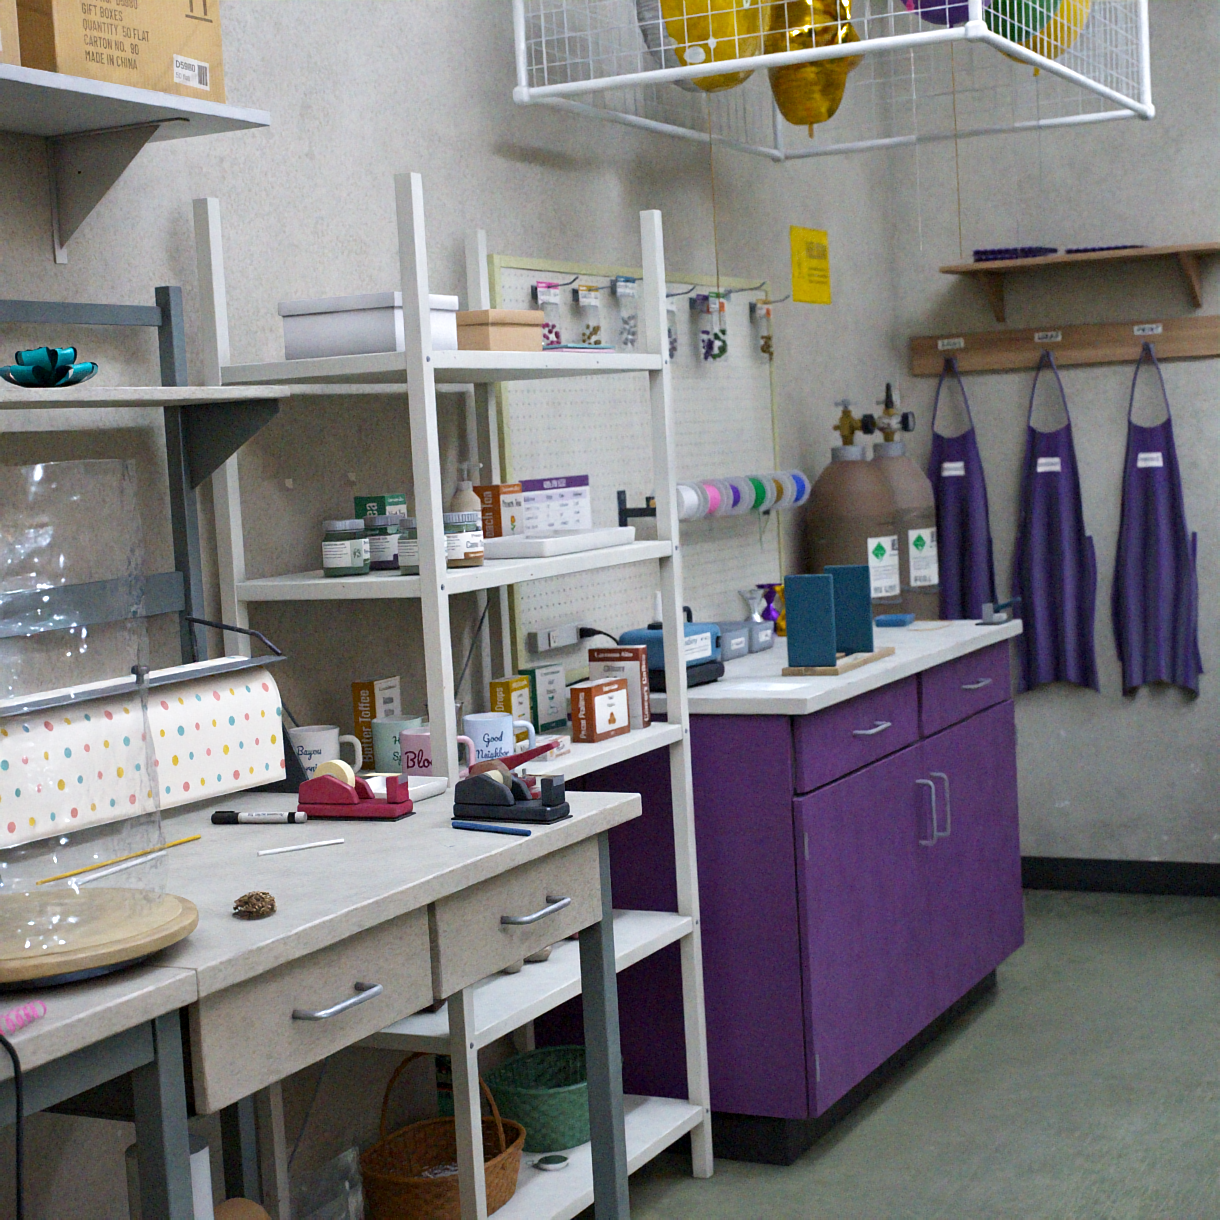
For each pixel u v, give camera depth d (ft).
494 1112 11.577
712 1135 13.621
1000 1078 14.931
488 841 8.853
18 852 9.224
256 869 8.538
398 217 10.434
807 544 18.721
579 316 14.716
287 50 11.910
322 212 12.189
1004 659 16.908
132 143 9.966
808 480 18.766
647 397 15.647
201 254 10.978
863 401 20.032
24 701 8.963
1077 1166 13.107
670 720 13.071
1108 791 20.366
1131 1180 12.817
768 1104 13.350
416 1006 8.270
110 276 10.552
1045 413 20.291
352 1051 12.326
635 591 15.421
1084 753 20.435
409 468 12.968
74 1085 6.617
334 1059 12.164
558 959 12.244
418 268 10.427
